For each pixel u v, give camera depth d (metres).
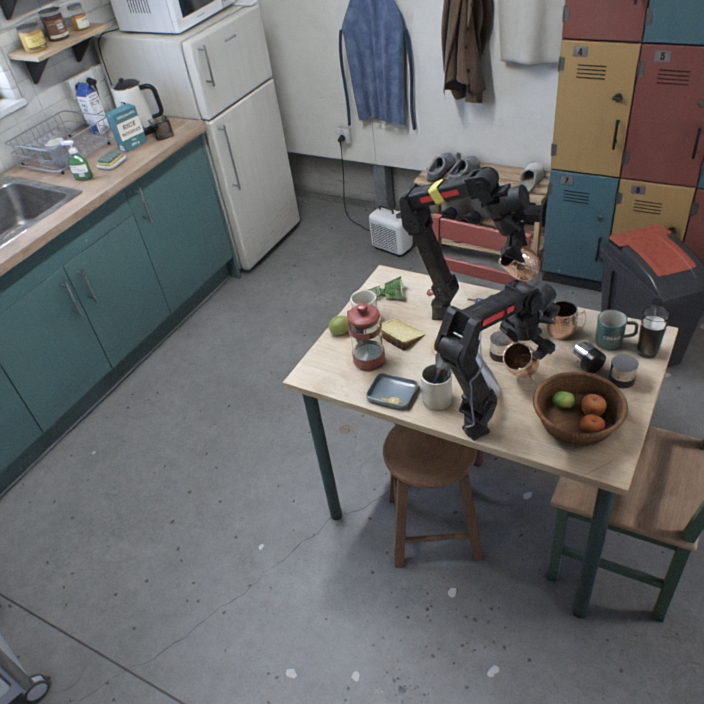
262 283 3.766
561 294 3.390
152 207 3.106
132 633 2.332
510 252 1.875
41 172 3.006
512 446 1.795
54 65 3.139
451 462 2.146
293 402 3.057
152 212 3.114
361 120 3.779
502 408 1.897
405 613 2.269
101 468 2.903
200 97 3.155
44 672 2.267
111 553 2.581
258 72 3.440
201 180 3.346
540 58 3.031
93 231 2.848
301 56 3.701
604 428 1.784
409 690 2.086
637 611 2.182
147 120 3.148
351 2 3.290
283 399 3.079
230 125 3.355
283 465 2.797
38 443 2.957
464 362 1.551
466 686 2.075
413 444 2.218
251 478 2.767
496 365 2.025
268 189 3.764
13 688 2.102
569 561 2.336
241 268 3.890
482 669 2.106
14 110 3.006
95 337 3.003
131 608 2.402
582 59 2.688
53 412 2.903
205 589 2.422
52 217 2.683
